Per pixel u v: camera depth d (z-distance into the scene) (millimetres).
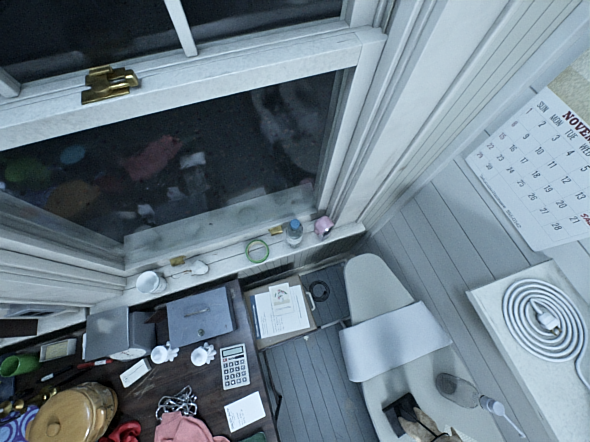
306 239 927
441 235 788
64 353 918
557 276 473
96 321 799
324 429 1420
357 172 593
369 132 477
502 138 509
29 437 694
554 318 424
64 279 626
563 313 441
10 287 524
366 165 544
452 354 787
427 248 878
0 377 858
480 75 411
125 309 814
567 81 384
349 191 677
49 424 703
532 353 416
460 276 759
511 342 427
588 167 391
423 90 374
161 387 891
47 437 690
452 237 743
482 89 450
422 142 567
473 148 588
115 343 773
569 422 379
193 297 938
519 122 469
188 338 881
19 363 837
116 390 888
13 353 927
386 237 1154
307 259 1453
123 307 817
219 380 899
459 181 657
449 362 778
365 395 747
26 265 527
